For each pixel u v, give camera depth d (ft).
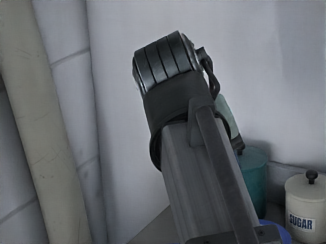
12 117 4.078
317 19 3.662
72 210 4.239
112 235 5.102
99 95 4.726
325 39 3.673
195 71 2.232
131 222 4.946
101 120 4.791
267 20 3.829
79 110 4.633
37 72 3.782
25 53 3.692
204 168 1.933
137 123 4.612
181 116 2.056
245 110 4.099
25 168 4.241
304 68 3.795
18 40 3.647
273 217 3.962
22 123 3.917
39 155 4.006
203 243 1.713
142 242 3.806
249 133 4.135
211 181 1.900
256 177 3.797
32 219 4.366
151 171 4.679
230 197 1.670
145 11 4.281
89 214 4.902
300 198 3.601
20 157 4.188
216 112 2.075
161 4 4.196
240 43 3.972
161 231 3.899
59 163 4.067
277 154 4.071
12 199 4.178
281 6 3.755
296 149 3.987
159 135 2.096
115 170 4.870
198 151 1.978
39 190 4.168
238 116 4.140
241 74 4.035
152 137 2.082
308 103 3.850
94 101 4.766
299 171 3.947
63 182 4.128
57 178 4.098
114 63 4.558
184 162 1.947
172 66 2.262
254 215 1.824
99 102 4.747
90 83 4.697
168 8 4.177
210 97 1.915
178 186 1.902
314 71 3.767
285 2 3.734
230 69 4.066
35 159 4.031
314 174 3.658
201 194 1.867
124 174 4.832
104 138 4.830
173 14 4.170
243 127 4.145
